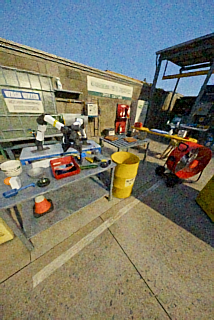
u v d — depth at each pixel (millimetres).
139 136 2072
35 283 732
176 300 711
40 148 1190
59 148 1312
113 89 3772
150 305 686
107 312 651
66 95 2936
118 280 774
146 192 1604
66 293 704
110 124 4404
